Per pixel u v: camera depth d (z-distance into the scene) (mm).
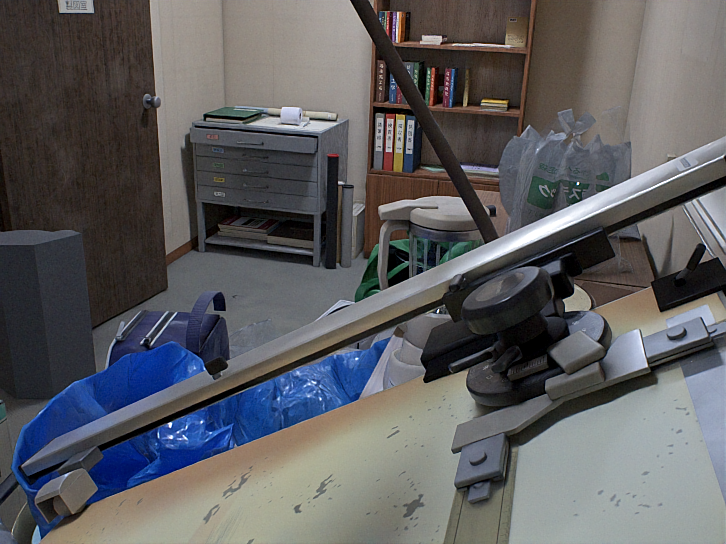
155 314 1546
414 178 3965
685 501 353
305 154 3851
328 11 4111
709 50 1981
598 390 494
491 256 696
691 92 2164
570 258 641
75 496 841
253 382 836
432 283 717
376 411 666
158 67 3663
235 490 666
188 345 1386
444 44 3798
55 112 2796
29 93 2667
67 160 2894
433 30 3983
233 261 4098
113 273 3262
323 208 3997
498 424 495
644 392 462
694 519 339
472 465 465
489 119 4066
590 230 651
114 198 3186
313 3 4118
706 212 713
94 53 2932
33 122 2706
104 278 3213
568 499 402
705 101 1949
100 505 837
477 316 528
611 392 483
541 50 3894
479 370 576
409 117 3894
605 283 1974
